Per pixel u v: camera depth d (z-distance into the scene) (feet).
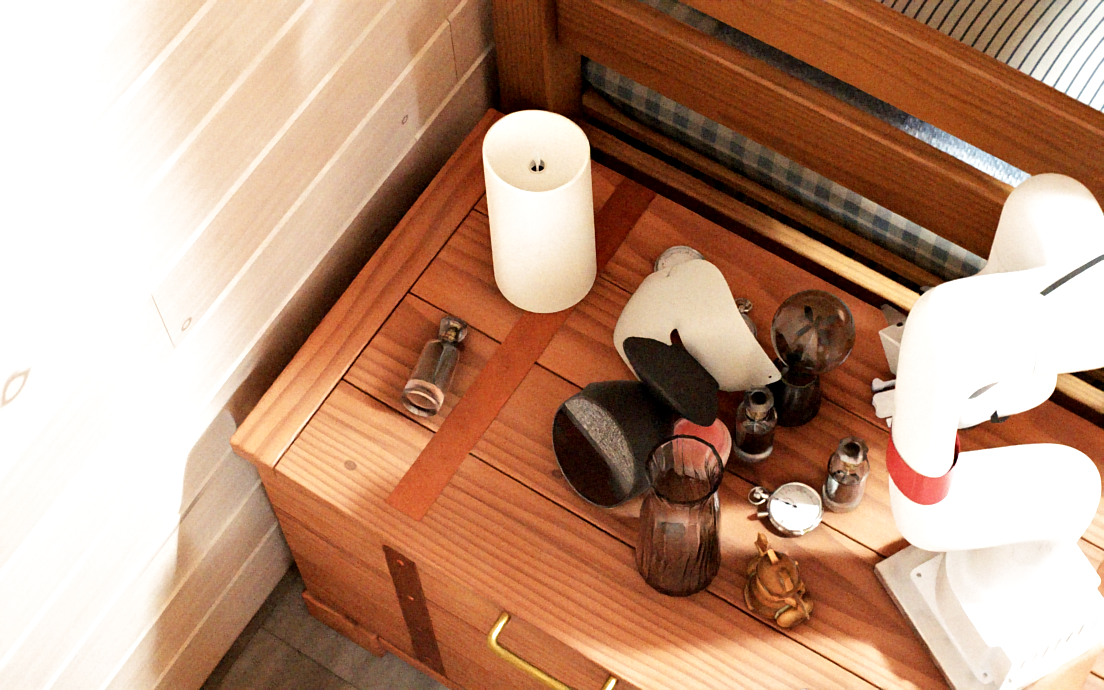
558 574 6.125
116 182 5.309
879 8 5.707
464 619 6.613
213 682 7.723
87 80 4.936
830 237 7.287
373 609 7.241
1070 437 6.263
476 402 6.410
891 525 6.151
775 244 7.056
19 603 5.996
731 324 6.119
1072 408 6.752
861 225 7.013
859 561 6.100
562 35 6.752
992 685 5.829
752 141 7.006
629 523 6.194
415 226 6.732
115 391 5.892
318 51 5.967
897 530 6.142
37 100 4.783
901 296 6.902
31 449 5.606
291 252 6.504
